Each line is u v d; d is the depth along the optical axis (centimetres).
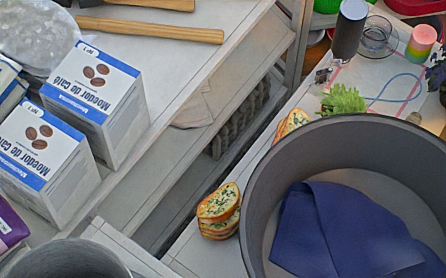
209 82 230.4
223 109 226.4
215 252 191.6
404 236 190.3
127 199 213.9
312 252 189.4
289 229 191.4
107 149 168.1
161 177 216.8
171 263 190.3
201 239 193.1
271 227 192.6
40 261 136.1
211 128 223.6
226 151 257.9
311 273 187.1
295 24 234.7
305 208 191.0
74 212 173.2
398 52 217.0
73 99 160.6
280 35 237.6
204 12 199.1
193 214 275.7
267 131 206.3
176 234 272.5
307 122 194.9
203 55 193.3
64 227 172.7
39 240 172.1
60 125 157.9
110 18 195.3
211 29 193.7
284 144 182.6
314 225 191.2
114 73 163.3
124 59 192.9
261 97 257.6
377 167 197.4
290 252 189.5
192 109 226.1
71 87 161.9
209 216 185.9
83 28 196.2
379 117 185.2
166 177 216.8
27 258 132.8
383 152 192.7
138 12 199.1
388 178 198.3
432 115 208.3
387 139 188.9
